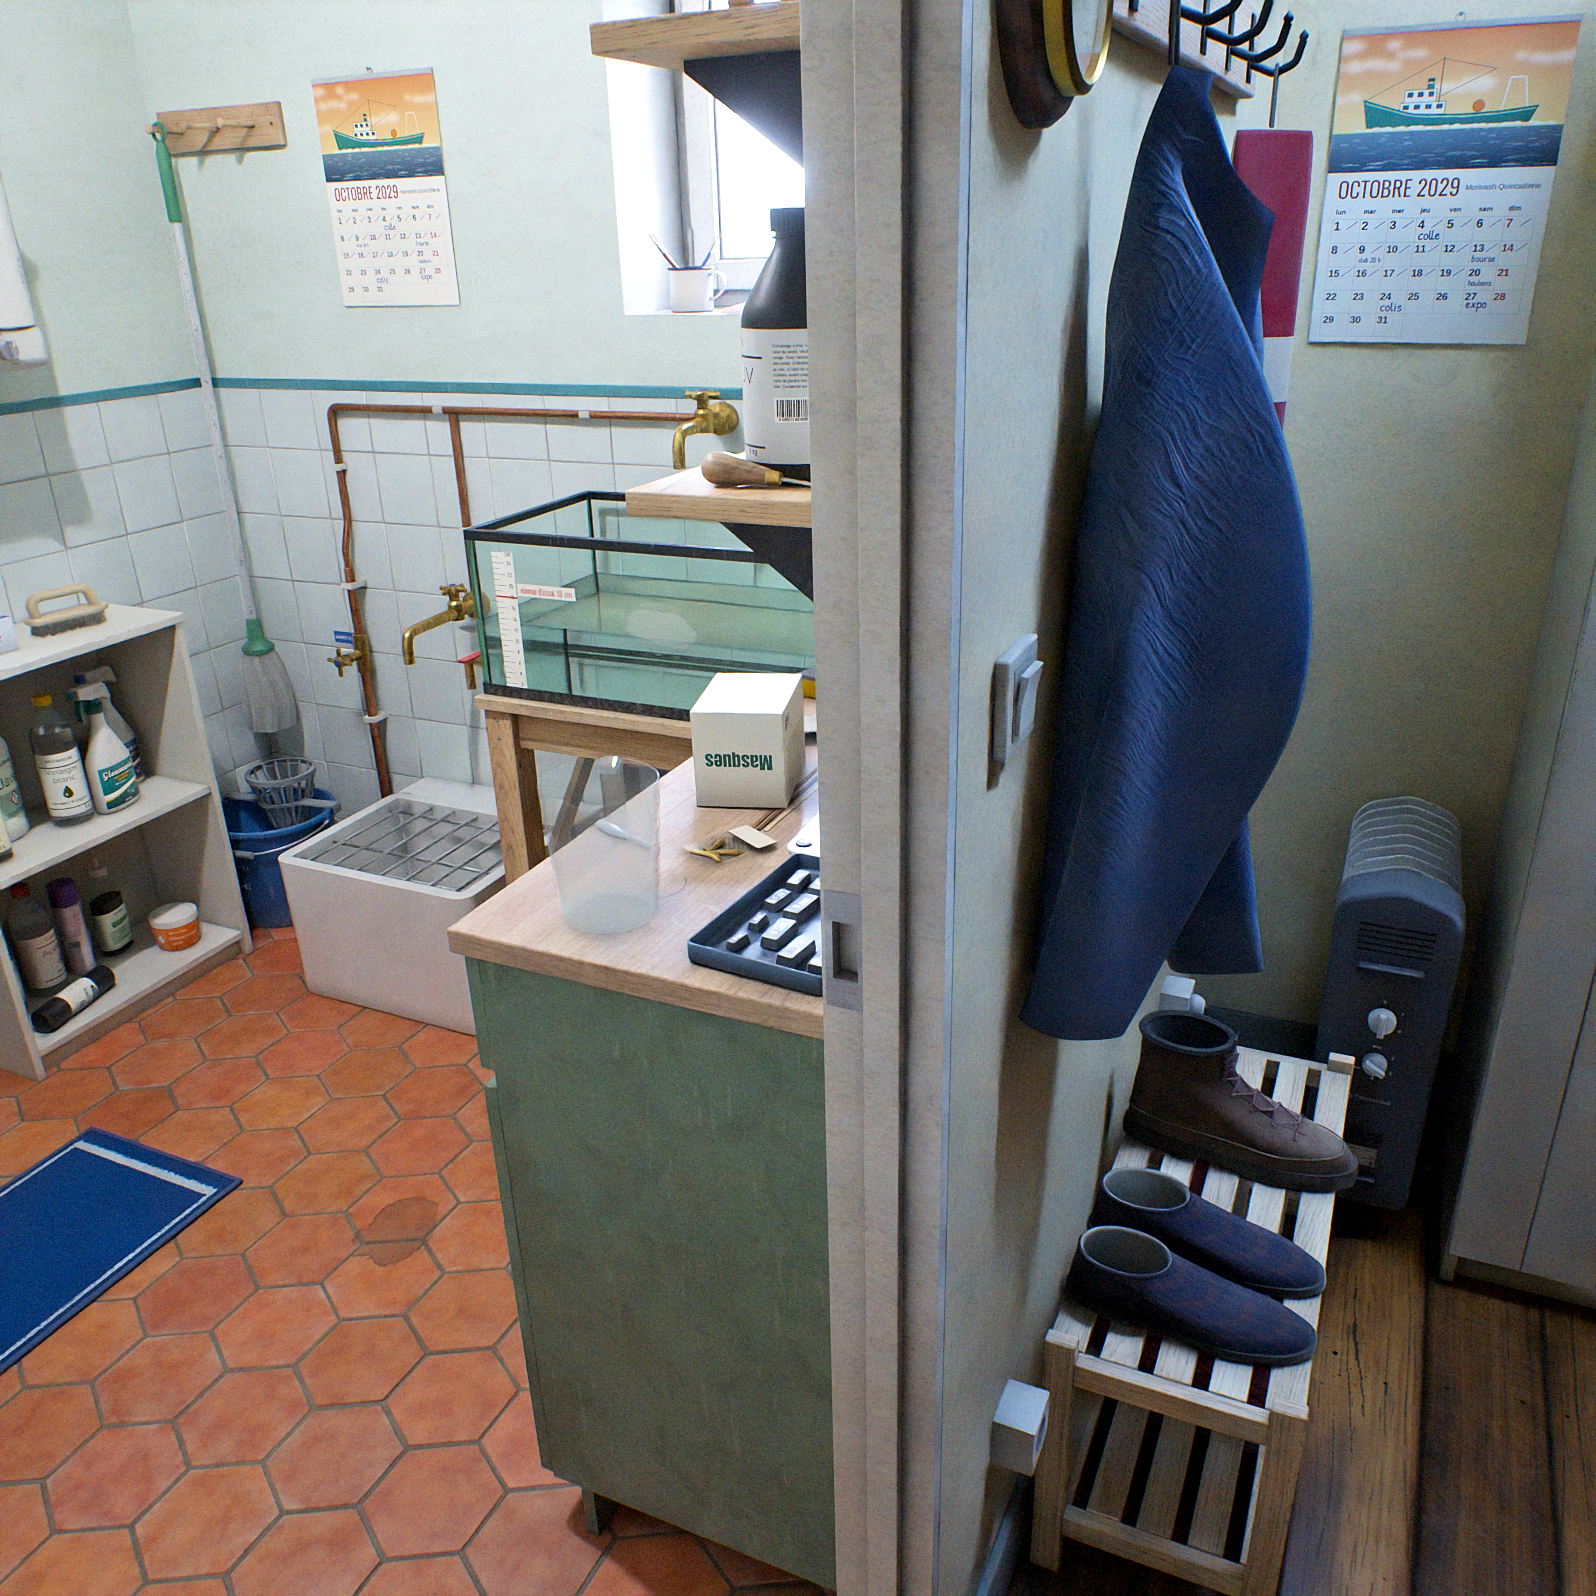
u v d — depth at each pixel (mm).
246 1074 2570
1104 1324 1732
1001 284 852
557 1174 1402
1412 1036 1902
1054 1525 1542
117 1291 2039
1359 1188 2029
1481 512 2007
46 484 2683
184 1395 1848
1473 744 2137
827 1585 1474
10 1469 1739
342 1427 1793
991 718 979
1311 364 2029
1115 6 936
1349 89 1871
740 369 2428
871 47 737
